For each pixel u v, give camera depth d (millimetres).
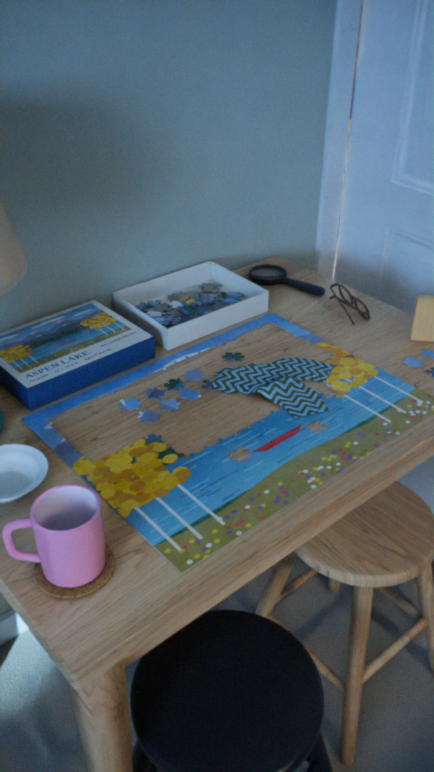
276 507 987
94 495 860
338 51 1555
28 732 1497
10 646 1667
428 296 1326
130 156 1340
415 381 1252
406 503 1418
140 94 1299
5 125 1162
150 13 1245
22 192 1230
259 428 1135
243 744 1015
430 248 1645
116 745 945
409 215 1647
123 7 1208
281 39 1457
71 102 1219
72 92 1212
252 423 1149
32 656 1645
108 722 906
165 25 1273
